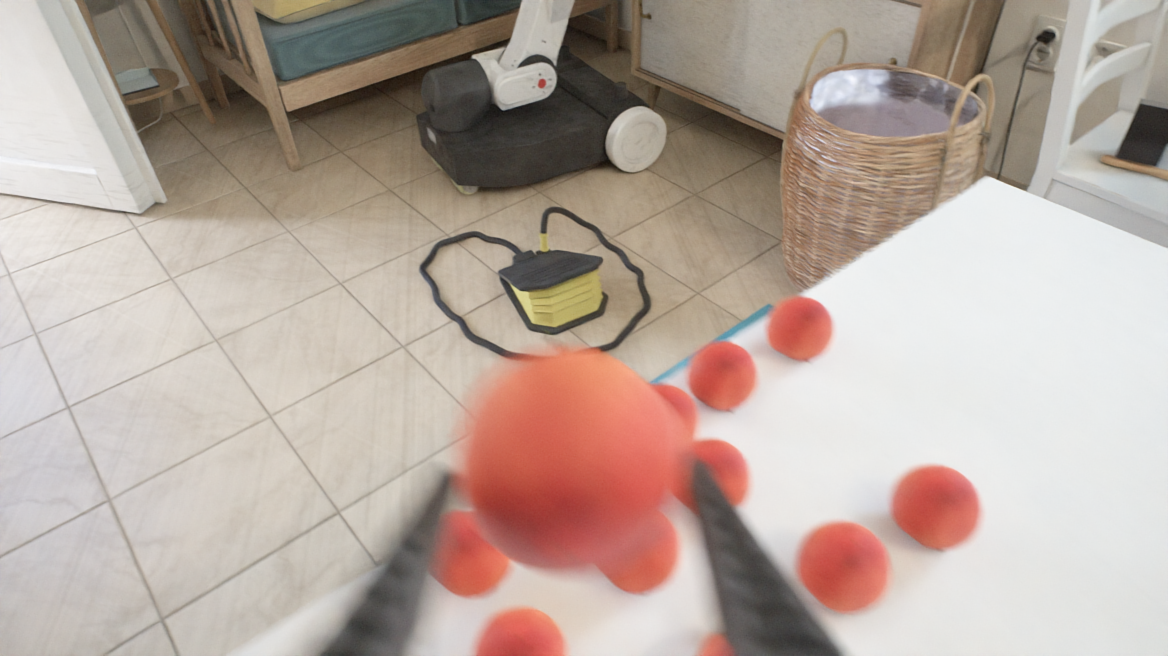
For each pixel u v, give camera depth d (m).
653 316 1.900
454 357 1.815
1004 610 0.496
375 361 1.819
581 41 3.264
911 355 0.674
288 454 1.611
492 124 2.345
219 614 1.344
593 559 0.177
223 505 1.519
